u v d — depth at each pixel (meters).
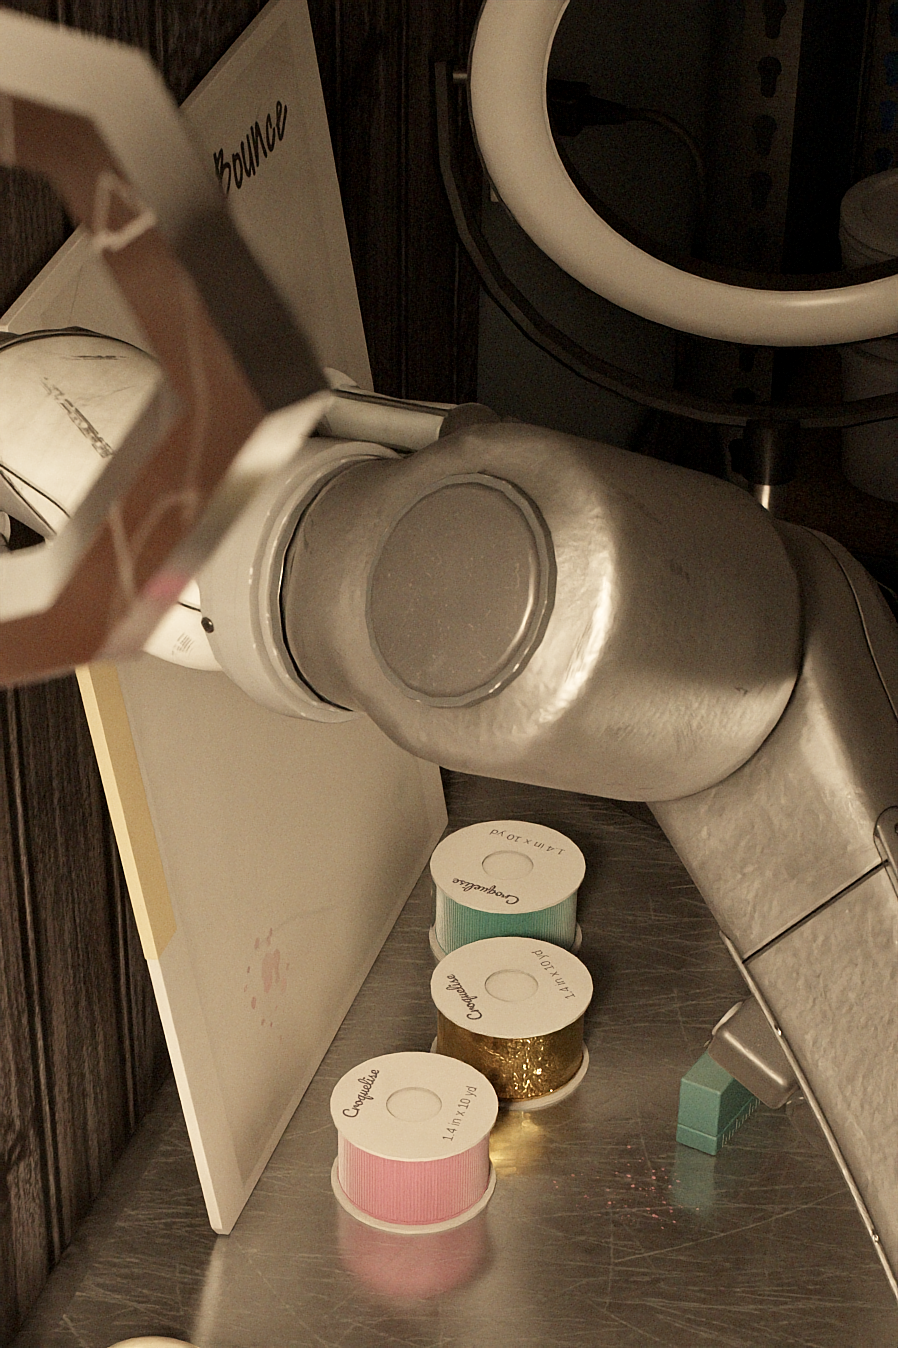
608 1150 1.415
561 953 1.451
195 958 1.333
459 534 0.734
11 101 0.177
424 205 1.611
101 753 1.247
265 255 1.343
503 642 0.725
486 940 1.460
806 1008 0.764
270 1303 1.357
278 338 0.183
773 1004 0.771
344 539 0.762
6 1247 1.354
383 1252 1.376
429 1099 1.386
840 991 0.758
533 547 0.722
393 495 0.755
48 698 1.277
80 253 1.193
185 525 0.189
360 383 1.446
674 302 1.491
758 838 0.775
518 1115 1.435
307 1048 1.450
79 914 1.357
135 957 1.436
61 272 1.181
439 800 1.578
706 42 2.135
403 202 1.577
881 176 2.330
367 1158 1.371
